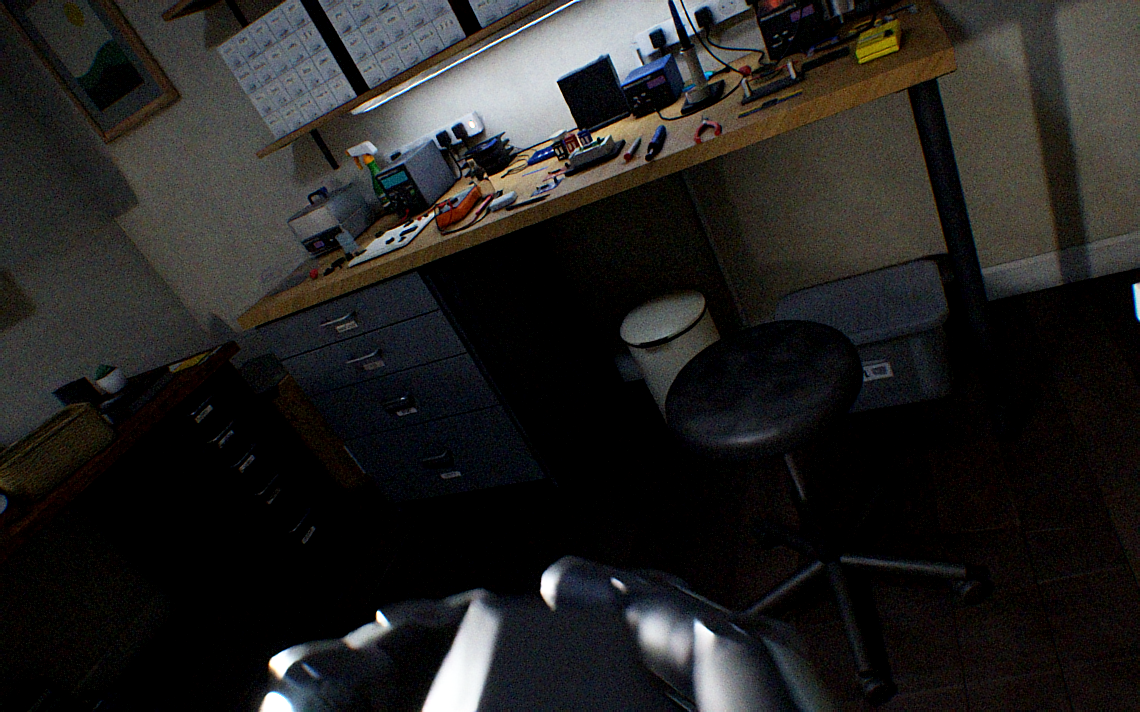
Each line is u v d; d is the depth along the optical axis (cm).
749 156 193.1
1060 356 167.8
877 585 140.9
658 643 13.9
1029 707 111.8
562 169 166.8
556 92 198.0
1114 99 162.4
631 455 212.4
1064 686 112.0
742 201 200.8
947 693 118.9
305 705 10.9
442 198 206.3
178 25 219.5
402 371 194.0
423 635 14.8
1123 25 154.3
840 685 128.1
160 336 281.0
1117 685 108.9
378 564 226.2
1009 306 190.2
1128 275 179.5
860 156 185.0
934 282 170.8
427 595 202.3
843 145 184.6
